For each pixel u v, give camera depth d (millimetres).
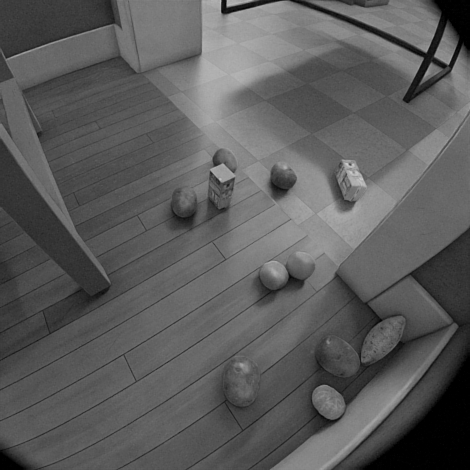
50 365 500
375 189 735
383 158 806
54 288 596
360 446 294
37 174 499
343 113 943
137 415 451
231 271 609
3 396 462
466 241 326
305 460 340
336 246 636
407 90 958
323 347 461
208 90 1046
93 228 688
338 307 552
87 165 823
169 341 527
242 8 1620
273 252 634
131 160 830
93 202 738
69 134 916
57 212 378
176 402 463
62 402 461
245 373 440
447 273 370
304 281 589
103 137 899
